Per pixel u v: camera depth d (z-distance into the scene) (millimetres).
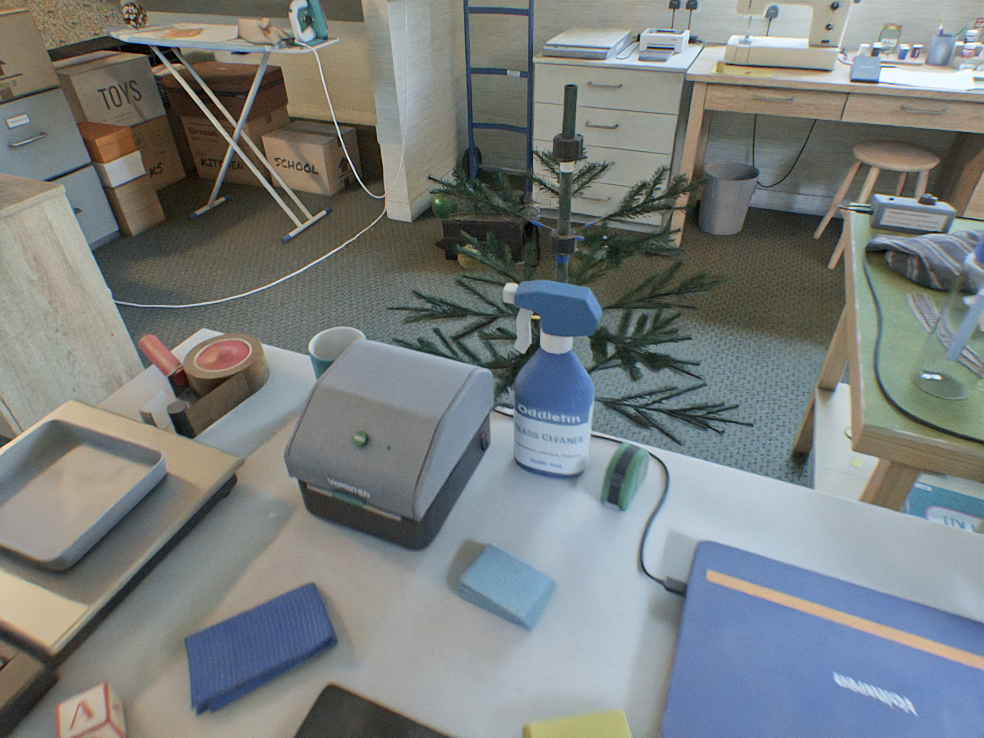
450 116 3263
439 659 604
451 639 620
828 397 1640
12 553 647
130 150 2958
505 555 673
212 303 2549
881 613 606
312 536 722
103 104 3140
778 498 748
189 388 943
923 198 1305
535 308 654
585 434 736
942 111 2155
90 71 3045
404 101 2825
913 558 678
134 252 2931
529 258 1516
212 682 580
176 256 2887
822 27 2278
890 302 1114
